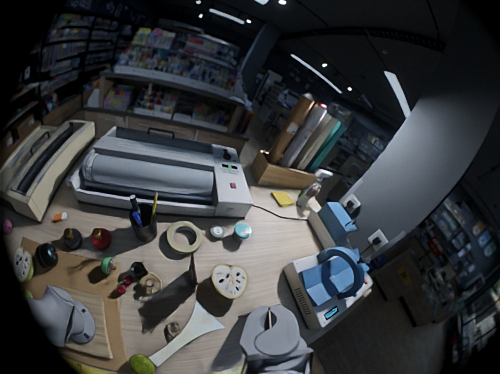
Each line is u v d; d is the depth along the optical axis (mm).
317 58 3951
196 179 456
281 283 443
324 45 2719
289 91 7087
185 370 133
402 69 1589
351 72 3426
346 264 524
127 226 327
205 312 279
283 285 440
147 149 450
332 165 4656
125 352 91
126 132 483
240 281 356
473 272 1573
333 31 1764
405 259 1488
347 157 4509
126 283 213
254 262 466
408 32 767
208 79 1413
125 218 338
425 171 484
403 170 581
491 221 1339
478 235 1863
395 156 621
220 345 224
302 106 629
